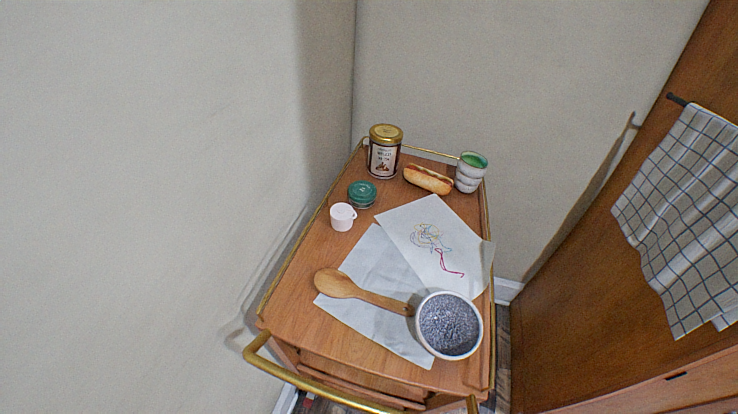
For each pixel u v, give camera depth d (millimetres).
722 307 219
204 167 300
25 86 91
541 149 733
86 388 153
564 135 674
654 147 487
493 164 830
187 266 300
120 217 192
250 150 391
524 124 707
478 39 605
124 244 201
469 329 390
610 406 535
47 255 124
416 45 672
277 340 450
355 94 832
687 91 373
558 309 818
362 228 602
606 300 580
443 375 367
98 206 167
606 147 635
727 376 272
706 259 270
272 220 518
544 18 504
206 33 237
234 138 345
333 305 454
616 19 423
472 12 564
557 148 709
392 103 814
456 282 503
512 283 1165
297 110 507
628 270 522
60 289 135
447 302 424
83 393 149
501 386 949
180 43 209
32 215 111
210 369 372
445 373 370
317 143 654
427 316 416
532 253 1016
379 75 766
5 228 93
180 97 234
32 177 108
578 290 732
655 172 428
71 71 118
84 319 157
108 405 175
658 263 375
